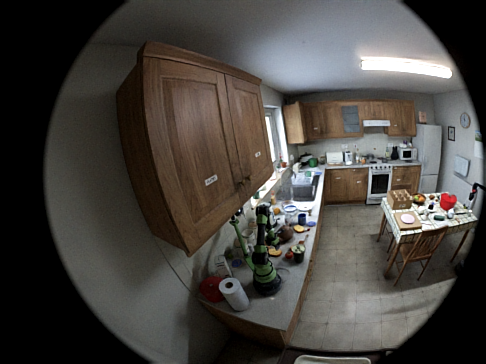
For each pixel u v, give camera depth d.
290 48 0.969
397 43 0.602
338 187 3.036
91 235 0.323
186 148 0.519
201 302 0.772
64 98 0.199
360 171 2.763
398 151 2.572
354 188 2.907
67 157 0.253
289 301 0.692
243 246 0.911
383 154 2.928
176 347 0.466
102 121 0.392
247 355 0.758
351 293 1.249
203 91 0.584
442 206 1.005
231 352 0.787
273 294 0.761
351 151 3.236
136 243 0.525
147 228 0.601
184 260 0.772
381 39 0.627
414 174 2.244
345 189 2.994
